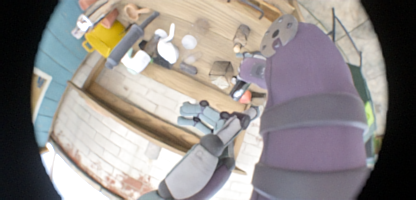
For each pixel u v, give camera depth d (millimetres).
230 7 259
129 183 527
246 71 253
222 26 327
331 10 493
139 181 552
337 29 581
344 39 597
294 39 64
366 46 451
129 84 702
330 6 473
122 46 267
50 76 329
